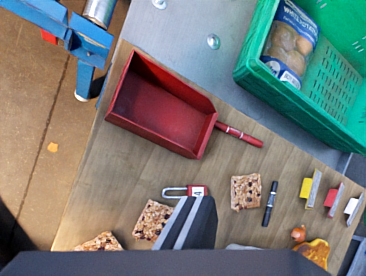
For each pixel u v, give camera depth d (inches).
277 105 31.54
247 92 30.87
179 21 25.27
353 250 93.79
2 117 37.59
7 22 35.38
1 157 38.64
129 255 3.22
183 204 5.17
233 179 24.12
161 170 20.92
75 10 38.67
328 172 31.26
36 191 41.81
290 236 30.67
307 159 28.92
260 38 22.68
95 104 42.62
